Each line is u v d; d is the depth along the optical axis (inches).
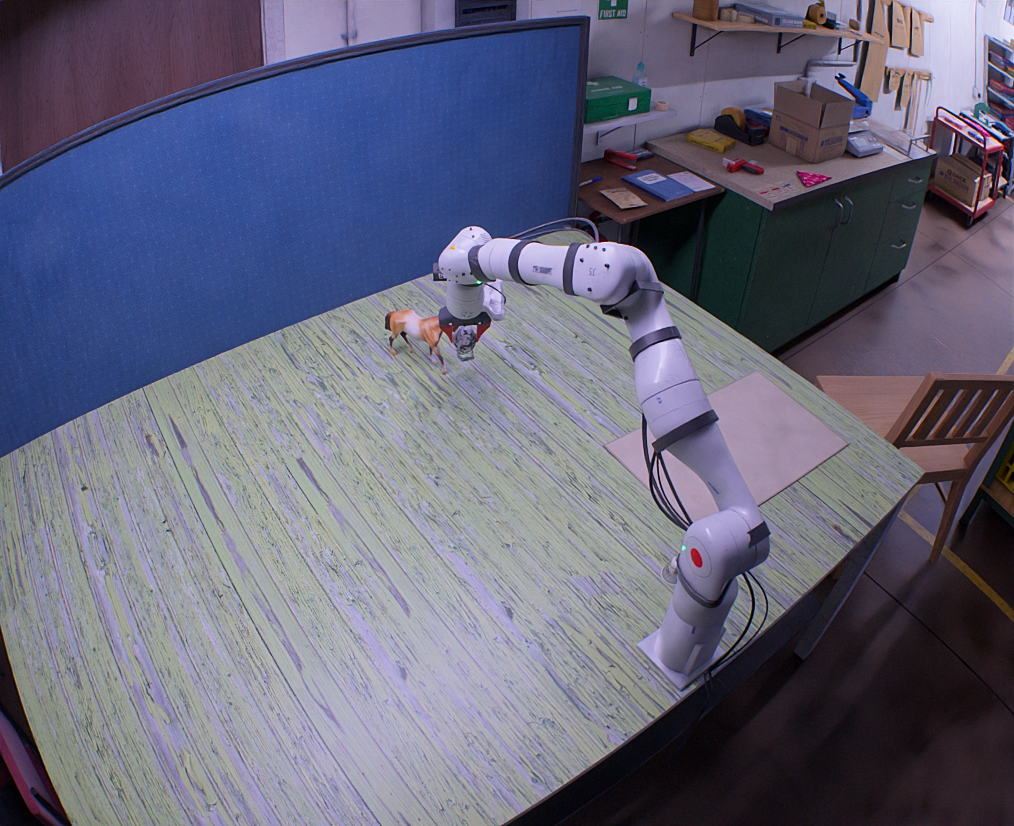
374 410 62.70
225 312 66.09
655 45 94.81
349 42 68.01
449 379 65.95
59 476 55.47
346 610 47.83
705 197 93.94
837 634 82.46
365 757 39.95
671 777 69.72
